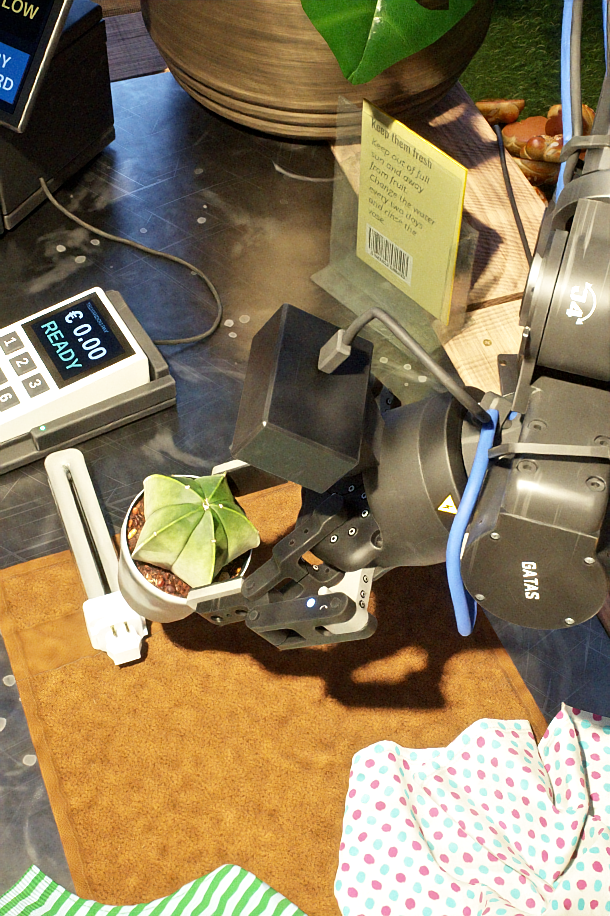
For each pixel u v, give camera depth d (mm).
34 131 1004
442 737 778
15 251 1028
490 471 546
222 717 782
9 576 838
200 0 988
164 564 664
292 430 540
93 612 786
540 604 527
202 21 1005
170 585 676
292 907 703
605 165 528
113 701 786
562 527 497
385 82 1035
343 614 589
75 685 792
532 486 494
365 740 776
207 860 728
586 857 689
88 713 781
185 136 1120
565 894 674
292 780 759
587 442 509
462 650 815
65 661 802
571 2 562
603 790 756
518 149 2483
